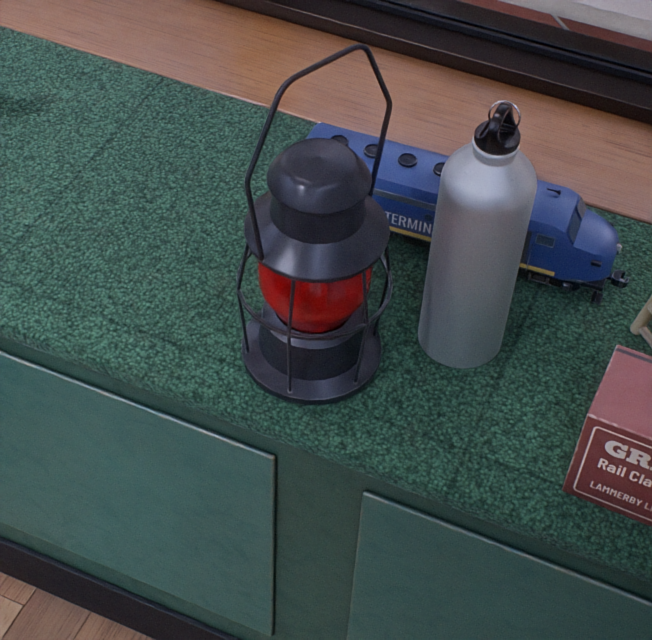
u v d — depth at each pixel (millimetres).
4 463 1382
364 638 1313
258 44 1458
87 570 1510
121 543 1401
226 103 1380
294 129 1353
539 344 1149
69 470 1327
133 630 1562
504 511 1022
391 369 1123
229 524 1261
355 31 1462
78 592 1549
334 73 1424
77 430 1256
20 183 1278
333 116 1370
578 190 1298
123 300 1171
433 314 1093
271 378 1090
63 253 1211
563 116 1383
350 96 1396
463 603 1174
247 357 1109
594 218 1162
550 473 1049
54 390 1218
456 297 1057
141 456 1238
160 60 1431
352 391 1090
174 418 1164
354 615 1285
